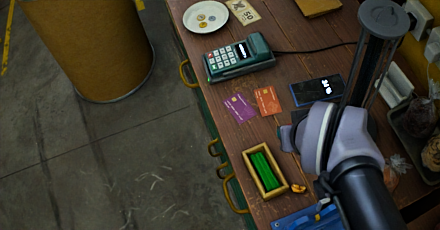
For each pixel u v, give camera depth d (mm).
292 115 568
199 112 2054
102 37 1746
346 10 1102
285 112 940
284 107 948
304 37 1060
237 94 982
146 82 2203
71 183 1911
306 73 995
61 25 1576
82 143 2034
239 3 1159
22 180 1949
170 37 2370
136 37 1978
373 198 317
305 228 730
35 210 1844
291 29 1081
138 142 1999
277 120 931
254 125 931
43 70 2371
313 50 1025
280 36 1071
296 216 794
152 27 2438
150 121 2060
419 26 840
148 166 1919
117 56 1902
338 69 991
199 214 1760
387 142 866
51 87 2280
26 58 2463
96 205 1833
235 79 1008
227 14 1113
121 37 1848
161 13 2500
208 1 1151
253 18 1118
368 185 332
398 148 854
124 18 1812
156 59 2286
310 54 1026
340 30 1062
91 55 1796
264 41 991
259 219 809
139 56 2062
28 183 1935
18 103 2251
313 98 940
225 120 947
